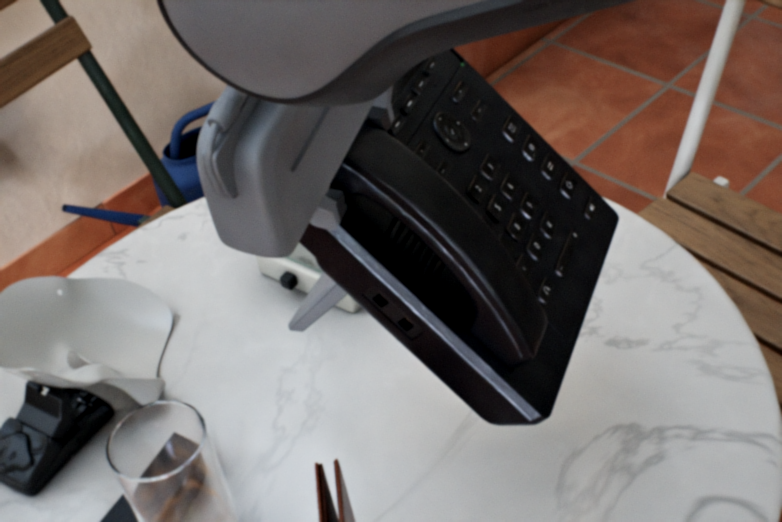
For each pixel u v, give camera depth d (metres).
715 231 1.373
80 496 0.885
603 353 0.918
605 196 2.185
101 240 2.282
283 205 0.547
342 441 0.889
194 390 0.950
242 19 0.361
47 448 0.888
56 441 0.895
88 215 2.074
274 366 0.957
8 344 0.912
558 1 0.318
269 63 0.372
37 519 0.874
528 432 0.870
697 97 1.431
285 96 0.390
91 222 2.247
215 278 1.048
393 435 0.886
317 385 0.935
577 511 0.813
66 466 0.909
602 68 2.493
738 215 1.388
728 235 1.365
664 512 0.803
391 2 0.341
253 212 0.539
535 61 2.549
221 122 0.508
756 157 2.208
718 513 0.796
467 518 0.822
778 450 0.829
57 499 0.886
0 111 2.020
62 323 0.964
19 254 2.167
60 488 0.893
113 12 2.102
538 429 0.871
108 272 1.075
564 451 0.853
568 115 2.387
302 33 0.358
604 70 2.487
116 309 0.999
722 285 1.307
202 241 1.089
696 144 1.449
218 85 2.345
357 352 0.956
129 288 1.006
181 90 2.283
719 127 2.291
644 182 2.199
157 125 2.275
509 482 0.839
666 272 0.974
